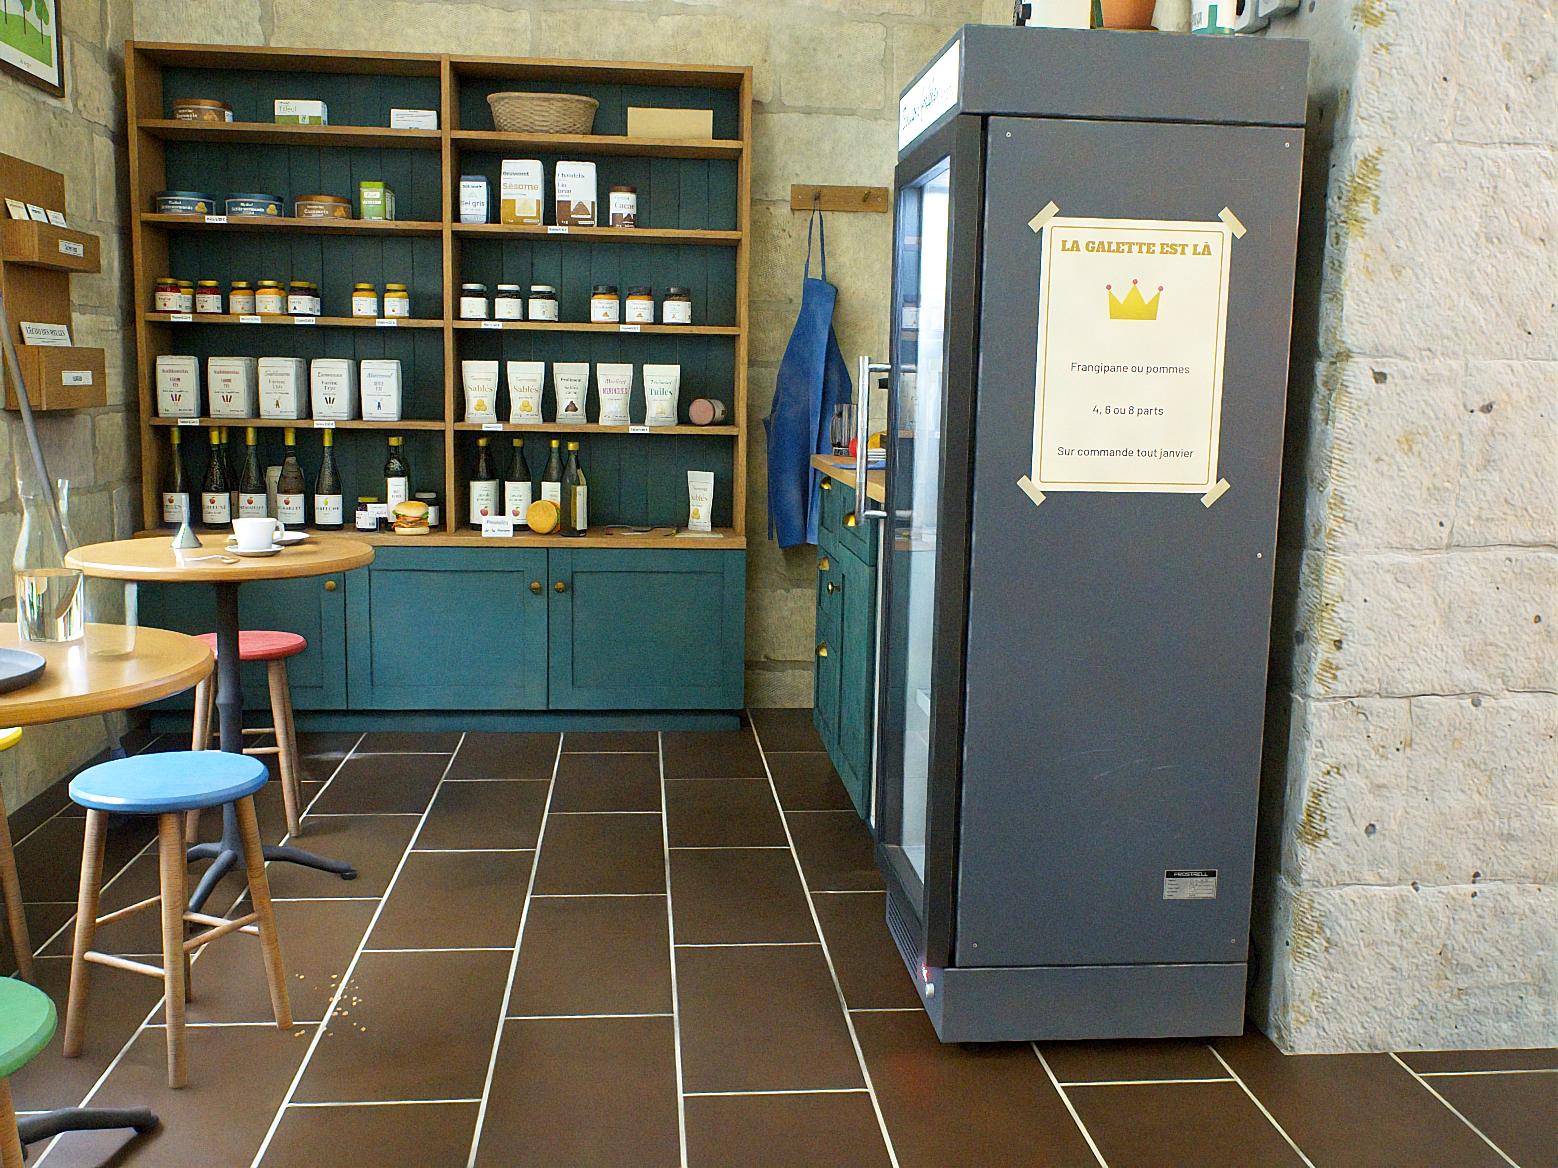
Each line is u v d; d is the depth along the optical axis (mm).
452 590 4466
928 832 2388
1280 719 2506
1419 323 2317
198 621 4407
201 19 4506
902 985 2725
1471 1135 2219
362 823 3630
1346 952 2458
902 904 2617
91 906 2349
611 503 4824
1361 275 2299
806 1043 2479
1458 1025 2501
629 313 4521
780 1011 2603
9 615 3634
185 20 4502
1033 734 2360
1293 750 2461
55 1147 2101
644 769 4181
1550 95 2282
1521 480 2368
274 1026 2502
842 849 3506
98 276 4215
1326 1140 2195
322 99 4557
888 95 4741
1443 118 2272
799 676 4989
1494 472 2365
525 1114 2222
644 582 4519
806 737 4593
